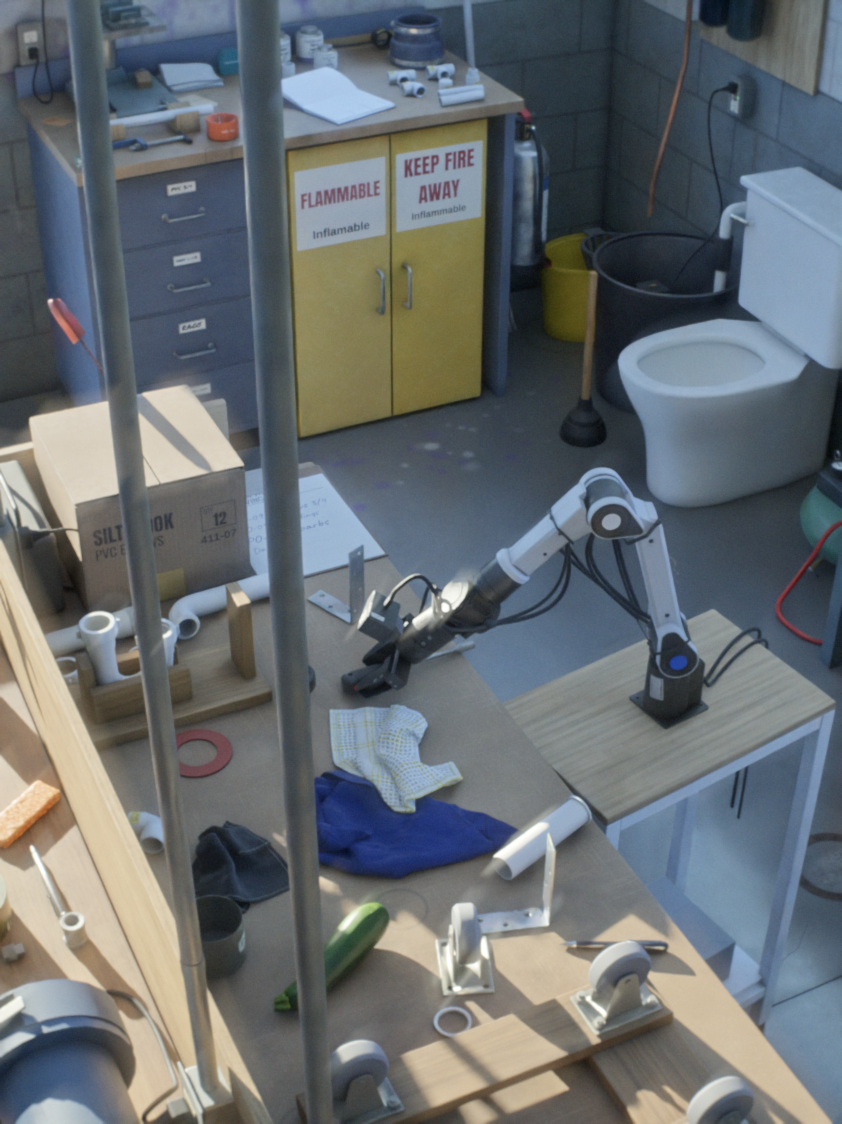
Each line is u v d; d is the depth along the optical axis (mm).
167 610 2649
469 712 2450
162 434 2669
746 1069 1916
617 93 5197
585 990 1962
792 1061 2946
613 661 2622
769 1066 1919
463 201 4496
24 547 2480
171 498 2565
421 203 4441
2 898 2024
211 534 2635
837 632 3817
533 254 4755
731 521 4392
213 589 2634
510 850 2163
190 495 2577
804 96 4324
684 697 2493
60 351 4732
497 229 4631
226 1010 1987
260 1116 1546
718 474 4387
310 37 4545
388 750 2357
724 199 4807
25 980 1981
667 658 2419
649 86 5013
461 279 4635
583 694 2555
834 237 4023
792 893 2788
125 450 1180
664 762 2428
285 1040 1951
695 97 4800
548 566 4218
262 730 2413
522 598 4105
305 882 1117
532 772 2343
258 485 2935
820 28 4157
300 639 996
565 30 5042
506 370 4884
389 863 2167
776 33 4332
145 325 4286
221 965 2015
